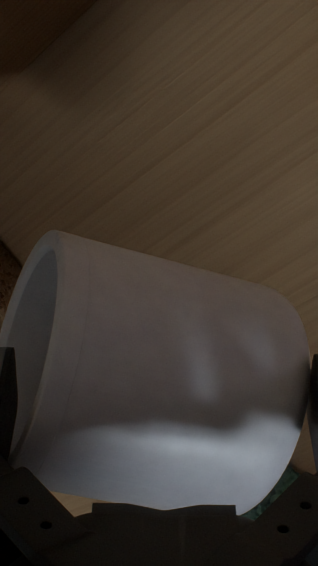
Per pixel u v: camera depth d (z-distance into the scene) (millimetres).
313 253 400
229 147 405
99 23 418
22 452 259
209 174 415
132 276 269
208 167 414
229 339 271
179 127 415
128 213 445
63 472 267
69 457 262
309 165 388
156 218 438
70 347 252
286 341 278
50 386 251
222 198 415
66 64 436
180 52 402
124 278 267
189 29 395
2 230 492
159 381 261
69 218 465
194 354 265
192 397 264
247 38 383
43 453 260
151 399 260
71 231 467
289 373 275
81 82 435
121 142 434
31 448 258
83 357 254
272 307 285
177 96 410
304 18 367
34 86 450
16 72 445
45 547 206
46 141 457
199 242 429
